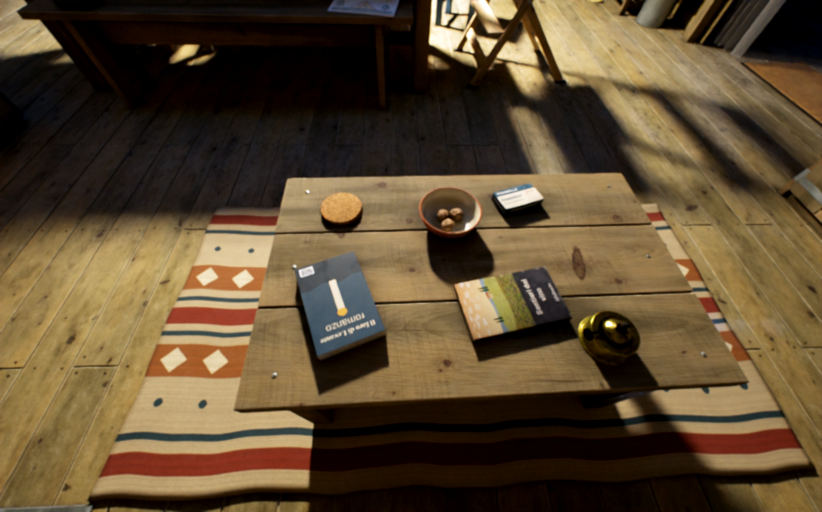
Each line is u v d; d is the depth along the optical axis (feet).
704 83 6.765
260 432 2.924
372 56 7.005
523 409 3.098
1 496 2.649
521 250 2.383
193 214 4.369
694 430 3.031
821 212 4.385
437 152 5.251
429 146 5.331
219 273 3.836
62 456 2.801
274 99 5.973
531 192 2.625
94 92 5.939
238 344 3.373
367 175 4.896
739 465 2.879
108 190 4.570
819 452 2.985
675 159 5.324
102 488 2.658
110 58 5.210
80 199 4.461
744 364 3.394
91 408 3.016
